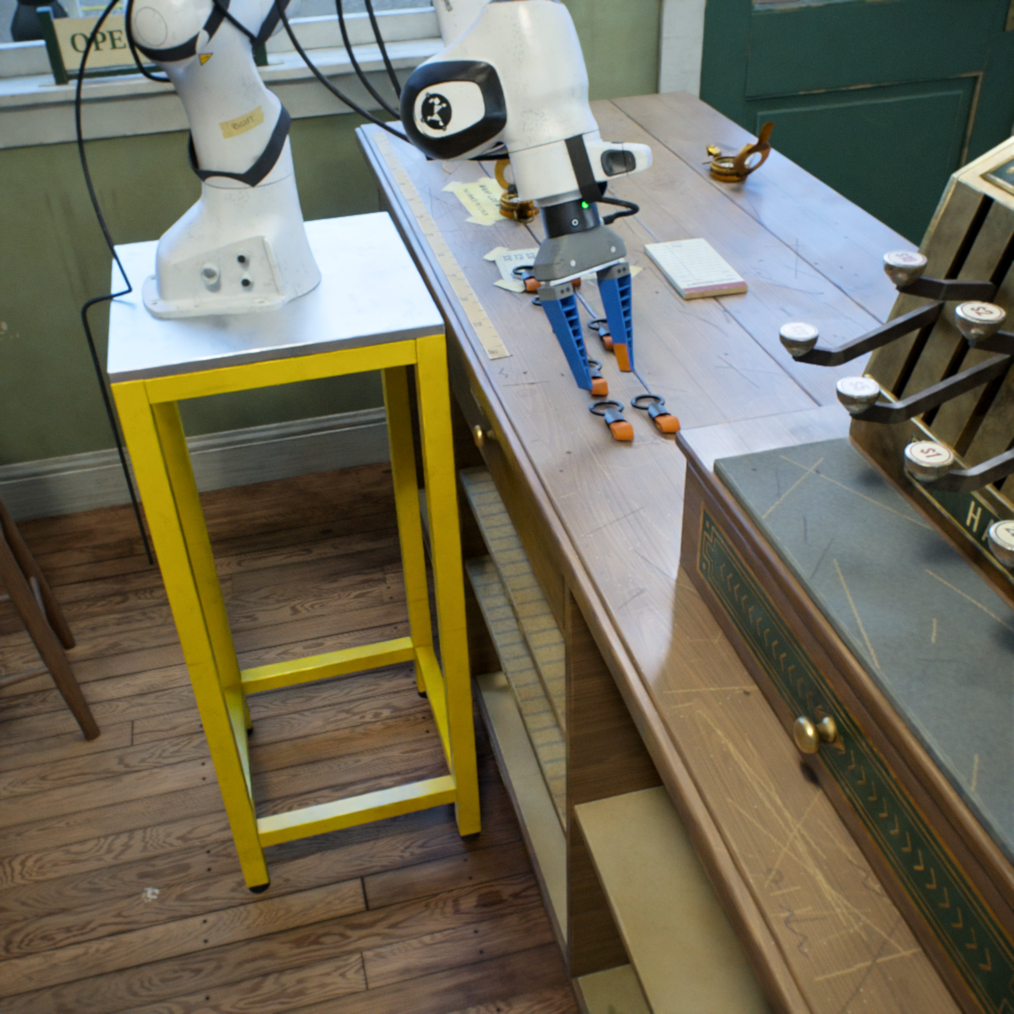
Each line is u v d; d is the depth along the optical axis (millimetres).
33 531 2631
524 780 1826
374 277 1435
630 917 1202
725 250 1539
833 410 922
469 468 1769
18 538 2077
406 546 1925
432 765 2003
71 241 2351
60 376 2507
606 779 1318
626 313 1136
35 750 2062
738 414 1179
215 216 1330
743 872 715
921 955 663
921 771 614
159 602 2402
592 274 1484
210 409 2645
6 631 2340
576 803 1329
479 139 1043
